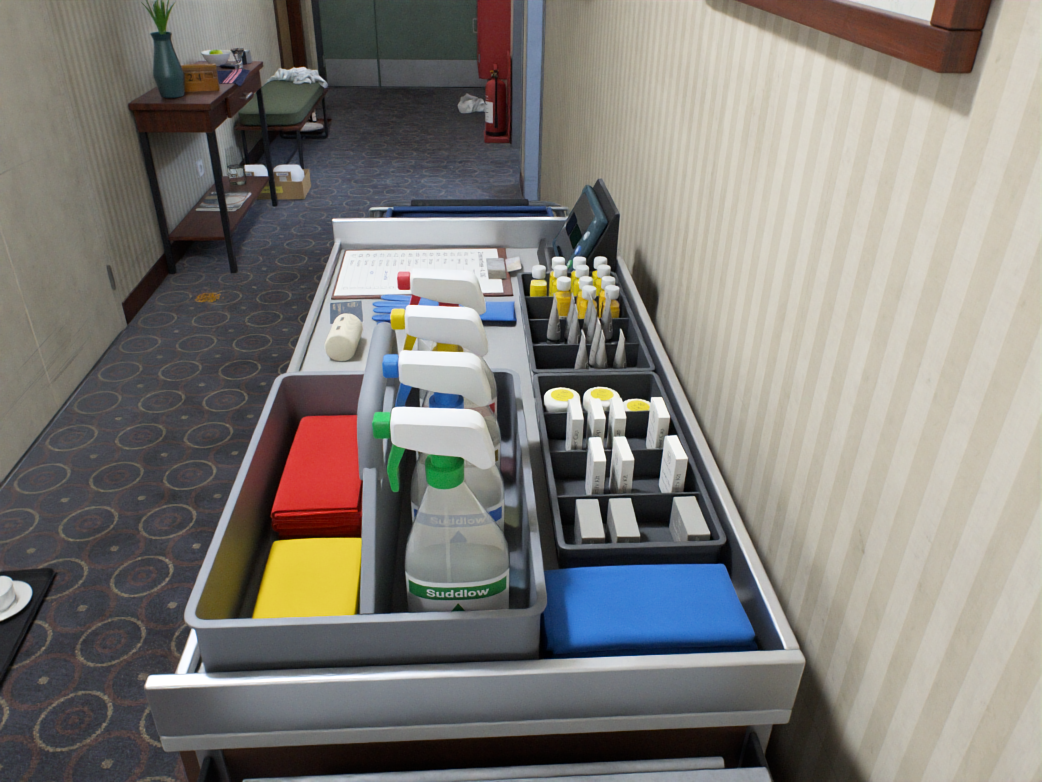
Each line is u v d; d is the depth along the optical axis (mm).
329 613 771
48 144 2822
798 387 879
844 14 703
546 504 950
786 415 914
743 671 682
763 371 983
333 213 4730
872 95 708
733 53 1071
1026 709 524
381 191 5103
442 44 7766
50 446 2687
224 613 739
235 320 3511
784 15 834
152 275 3735
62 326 2897
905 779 674
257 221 4591
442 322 788
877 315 706
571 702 688
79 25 3082
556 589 767
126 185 3483
